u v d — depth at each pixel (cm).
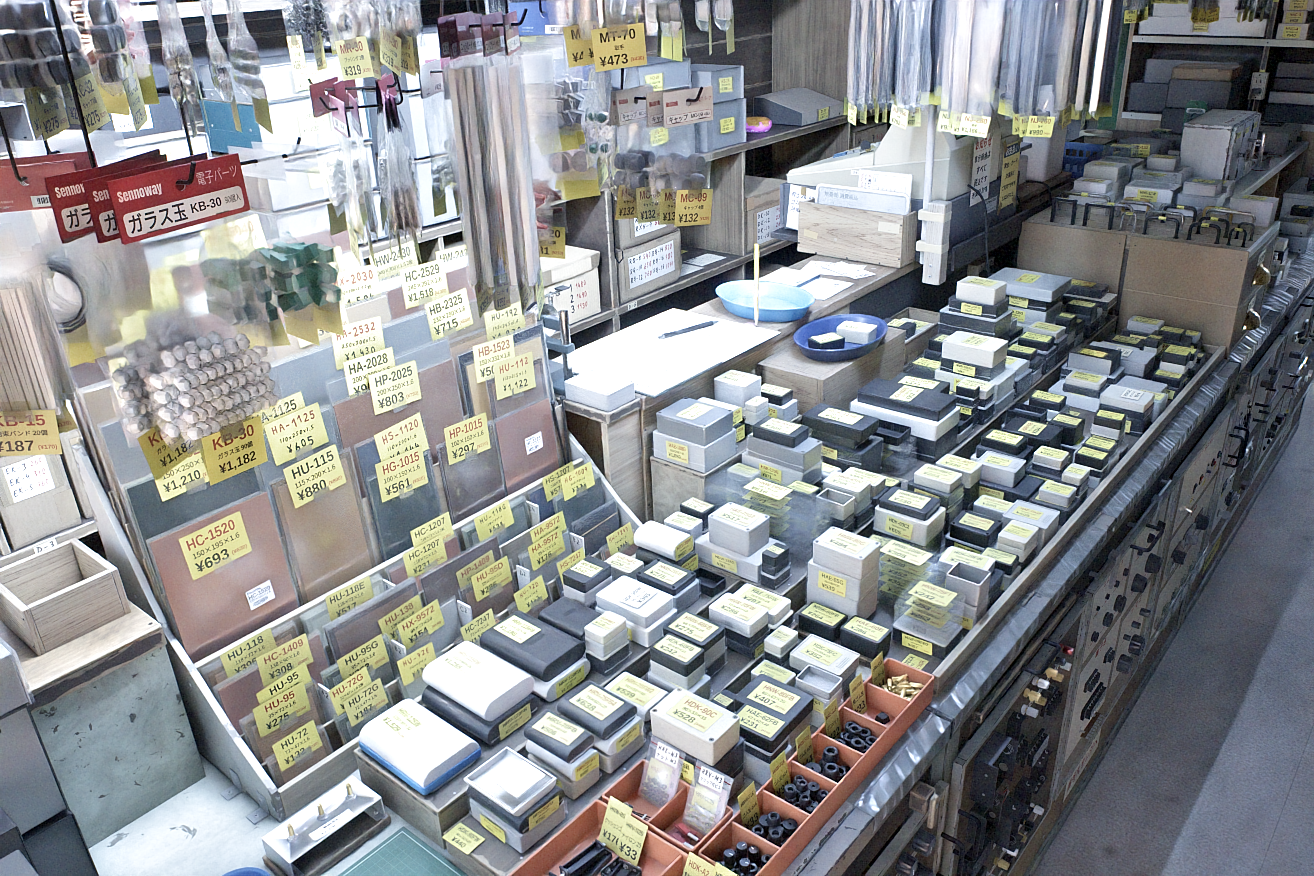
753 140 294.9
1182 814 208.4
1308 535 301.4
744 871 105.3
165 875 111.3
